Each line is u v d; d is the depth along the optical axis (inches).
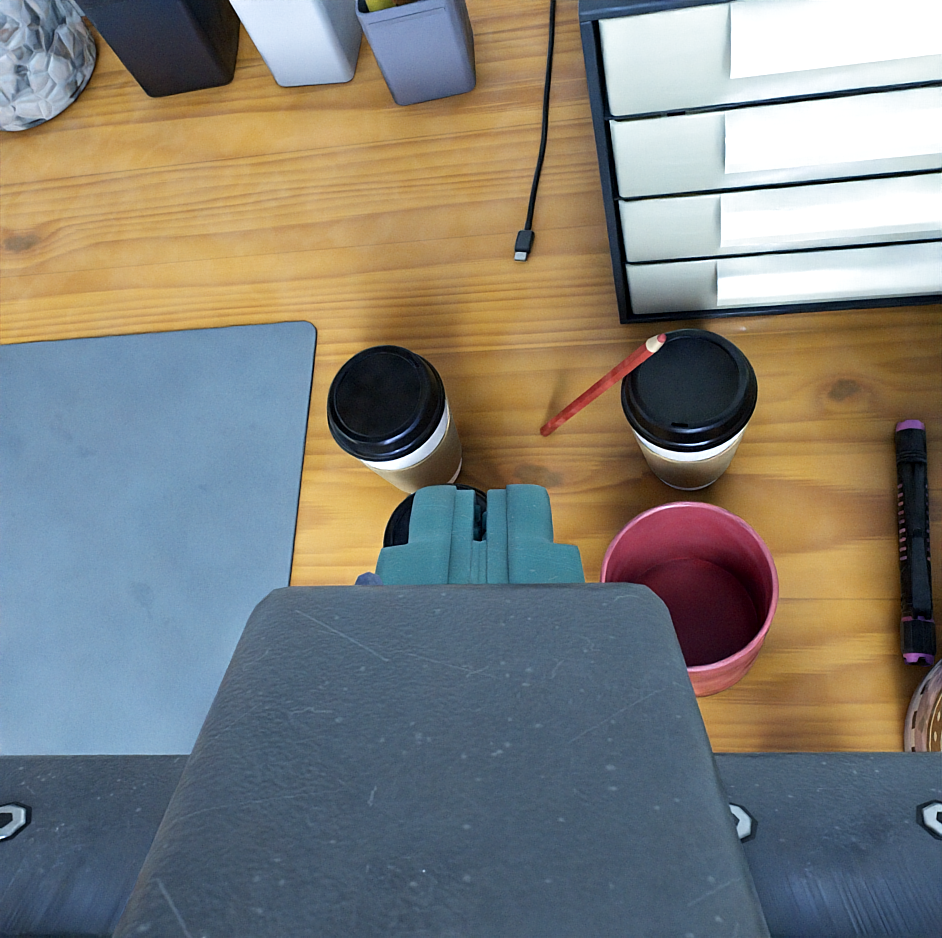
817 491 20.59
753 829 2.94
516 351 23.50
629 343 22.86
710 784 1.99
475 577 5.19
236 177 27.65
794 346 21.87
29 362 26.85
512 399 23.06
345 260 25.69
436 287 24.71
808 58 14.03
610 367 22.76
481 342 23.82
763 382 21.74
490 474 22.51
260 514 23.43
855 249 19.74
